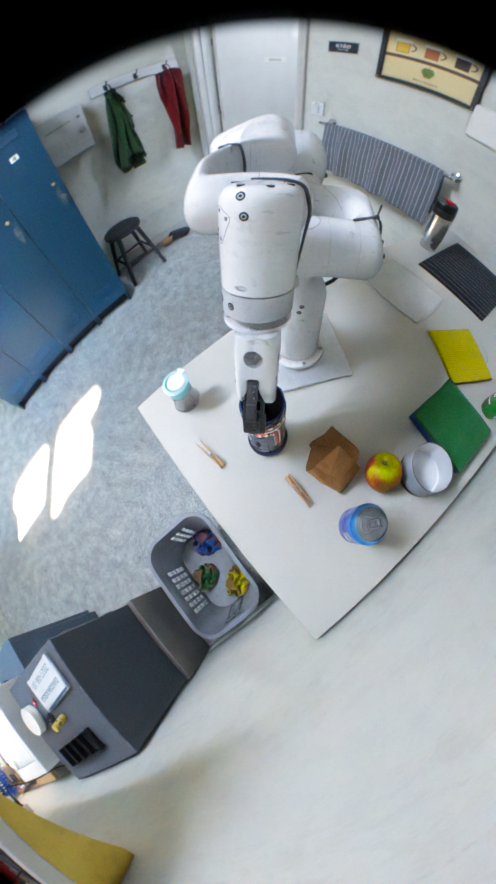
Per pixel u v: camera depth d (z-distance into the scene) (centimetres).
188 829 18.9
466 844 5.6
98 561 140.4
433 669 24.0
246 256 18.2
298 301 38.6
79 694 52.9
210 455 54.9
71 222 73.9
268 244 17.3
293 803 18.3
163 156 90.7
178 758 40.9
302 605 53.2
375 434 56.9
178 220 157.4
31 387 146.0
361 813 13.3
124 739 52.1
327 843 11.6
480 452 57.1
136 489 145.0
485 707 15.0
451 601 31.4
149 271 162.2
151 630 103.3
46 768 43.3
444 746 14.8
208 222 19.5
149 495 144.8
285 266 19.9
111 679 66.2
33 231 59.1
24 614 134.5
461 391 58.6
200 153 104.1
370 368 58.5
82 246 93.6
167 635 110.8
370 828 11.4
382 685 28.1
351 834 11.6
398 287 61.3
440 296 61.9
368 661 34.9
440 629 28.7
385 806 12.8
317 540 54.6
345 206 28.3
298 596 53.4
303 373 57.1
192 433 56.4
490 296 62.4
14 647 68.8
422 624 32.6
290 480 54.5
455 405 54.8
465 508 49.8
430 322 60.5
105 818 24.5
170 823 20.9
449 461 50.3
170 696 84.0
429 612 33.6
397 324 60.1
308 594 53.5
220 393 57.3
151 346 154.3
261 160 19.8
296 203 14.7
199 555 141.8
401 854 7.6
